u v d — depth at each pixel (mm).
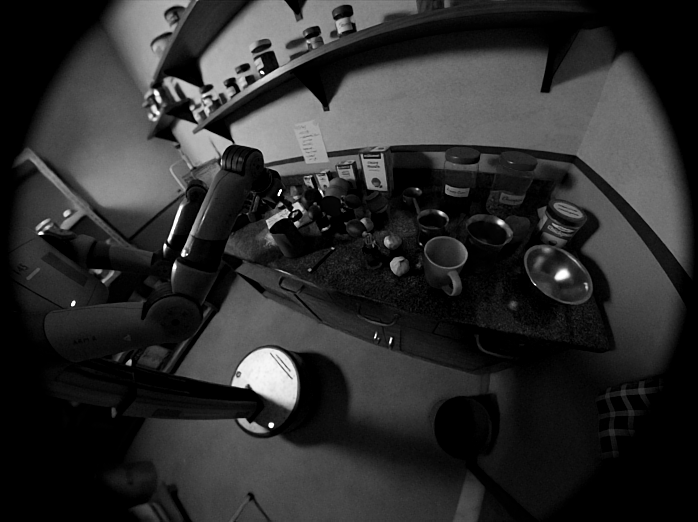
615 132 207
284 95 637
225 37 478
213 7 313
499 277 363
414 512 440
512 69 308
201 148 1132
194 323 244
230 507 505
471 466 494
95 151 718
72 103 494
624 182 203
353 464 649
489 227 372
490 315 315
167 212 1319
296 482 610
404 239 523
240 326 1418
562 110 306
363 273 476
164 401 360
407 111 532
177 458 688
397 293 412
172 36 350
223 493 559
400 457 634
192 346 1355
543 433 274
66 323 109
